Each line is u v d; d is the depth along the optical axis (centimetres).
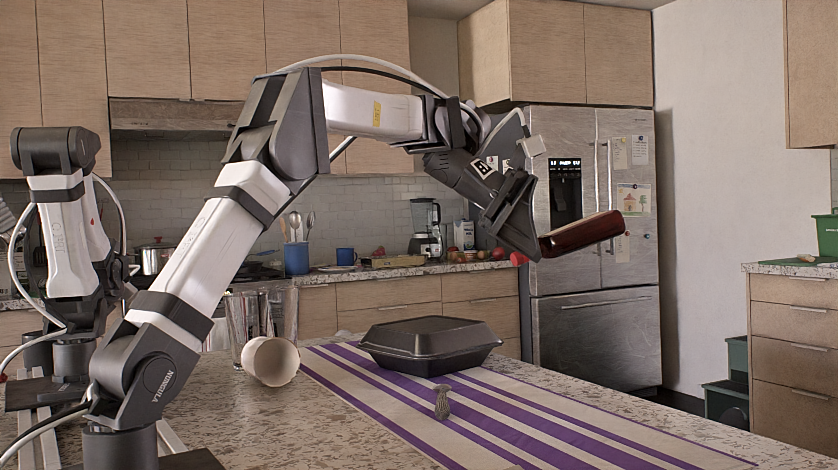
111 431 60.9
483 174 96.1
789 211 364.0
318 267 374.2
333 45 378.2
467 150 100.0
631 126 413.1
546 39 405.6
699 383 424.0
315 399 112.3
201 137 368.5
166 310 63.2
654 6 435.6
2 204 244.2
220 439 93.9
